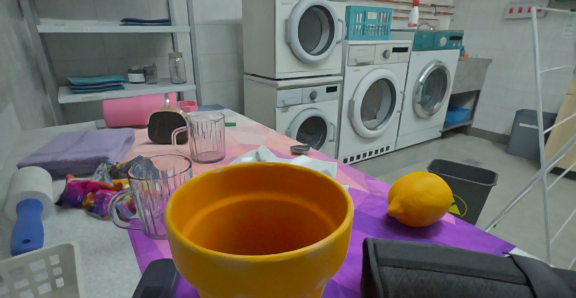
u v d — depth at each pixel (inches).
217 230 11.18
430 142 114.15
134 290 12.33
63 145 23.85
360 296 12.08
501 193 92.53
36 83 57.72
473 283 9.69
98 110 75.44
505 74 127.83
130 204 17.40
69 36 67.33
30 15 51.00
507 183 98.74
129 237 15.53
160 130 27.56
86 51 69.97
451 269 9.95
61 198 18.75
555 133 100.70
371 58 79.90
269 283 6.92
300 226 11.52
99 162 21.68
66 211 17.74
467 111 137.45
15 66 42.09
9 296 11.10
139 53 76.18
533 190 94.41
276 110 70.37
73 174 22.04
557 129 100.04
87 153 22.06
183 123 27.45
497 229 75.47
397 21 123.18
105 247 14.79
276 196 11.82
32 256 11.20
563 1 106.57
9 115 28.98
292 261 6.81
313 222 11.02
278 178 11.67
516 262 10.36
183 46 81.43
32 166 18.86
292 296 7.31
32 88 51.55
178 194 9.46
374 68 83.54
